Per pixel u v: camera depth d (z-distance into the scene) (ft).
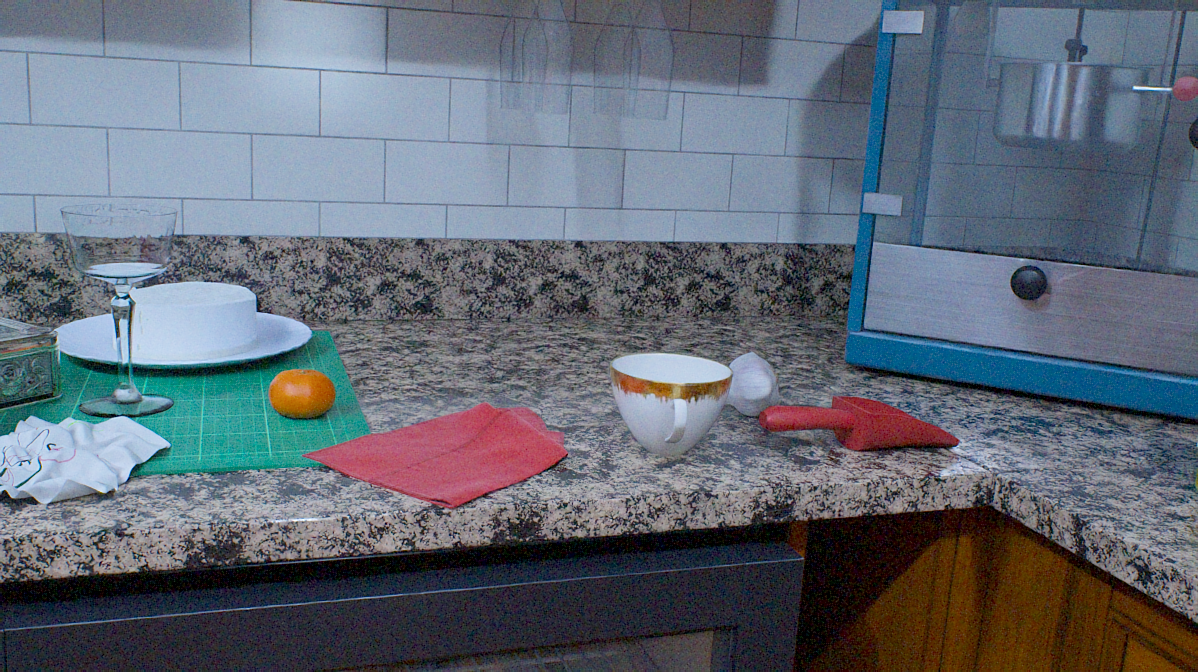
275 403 2.986
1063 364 3.637
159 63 3.948
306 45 4.092
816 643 3.731
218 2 3.965
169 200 4.058
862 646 3.460
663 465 2.847
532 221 4.516
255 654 2.361
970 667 3.222
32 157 3.884
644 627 2.657
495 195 4.443
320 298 4.272
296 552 2.381
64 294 3.978
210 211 4.112
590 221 4.595
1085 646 2.800
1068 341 3.619
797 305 4.952
